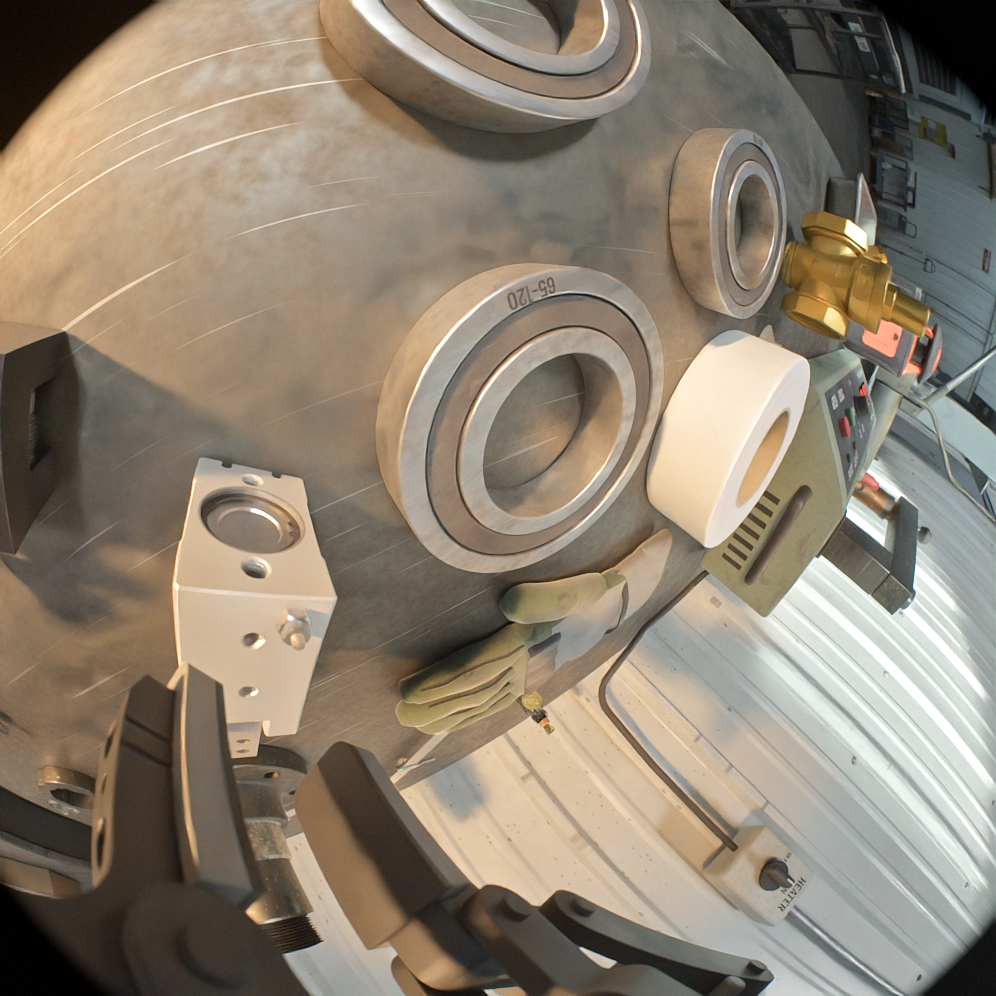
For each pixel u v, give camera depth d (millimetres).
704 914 227
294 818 250
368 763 53
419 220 73
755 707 453
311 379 84
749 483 247
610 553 263
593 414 150
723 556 399
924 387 477
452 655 202
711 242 106
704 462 181
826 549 347
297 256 62
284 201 51
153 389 56
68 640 56
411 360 86
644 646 562
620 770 415
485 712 252
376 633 160
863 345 391
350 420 98
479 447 104
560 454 164
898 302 111
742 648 537
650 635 572
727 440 167
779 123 90
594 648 404
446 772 421
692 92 67
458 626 198
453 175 68
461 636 207
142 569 74
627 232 108
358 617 147
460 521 120
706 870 263
